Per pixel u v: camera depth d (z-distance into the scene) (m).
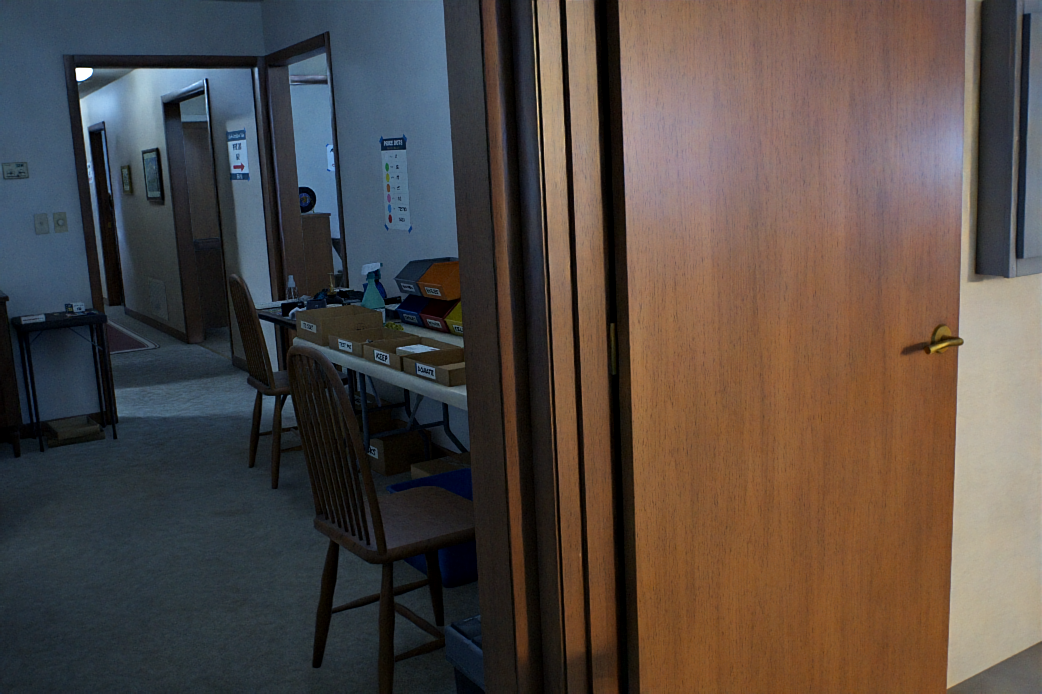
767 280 1.870
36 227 5.598
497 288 1.698
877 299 2.043
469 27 1.653
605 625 1.806
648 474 1.775
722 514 1.885
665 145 1.703
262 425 5.743
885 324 2.066
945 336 2.152
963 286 2.388
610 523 1.796
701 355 1.806
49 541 3.992
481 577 1.888
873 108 1.966
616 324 1.848
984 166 2.345
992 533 2.587
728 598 1.922
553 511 1.737
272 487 4.537
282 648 2.989
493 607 1.864
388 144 4.841
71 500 4.513
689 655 1.886
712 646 1.916
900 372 2.112
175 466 4.991
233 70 6.728
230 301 7.530
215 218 10.604
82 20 5.592
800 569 2.022
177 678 2.832
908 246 2.074
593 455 1.743
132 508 4.368
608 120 1.782
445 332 3.992
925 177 2.076
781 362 1.917
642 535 1.786
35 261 5.622
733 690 1.963
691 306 1.779
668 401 1.778
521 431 1.751
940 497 2.243
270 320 4.941
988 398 2.501
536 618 1.820
